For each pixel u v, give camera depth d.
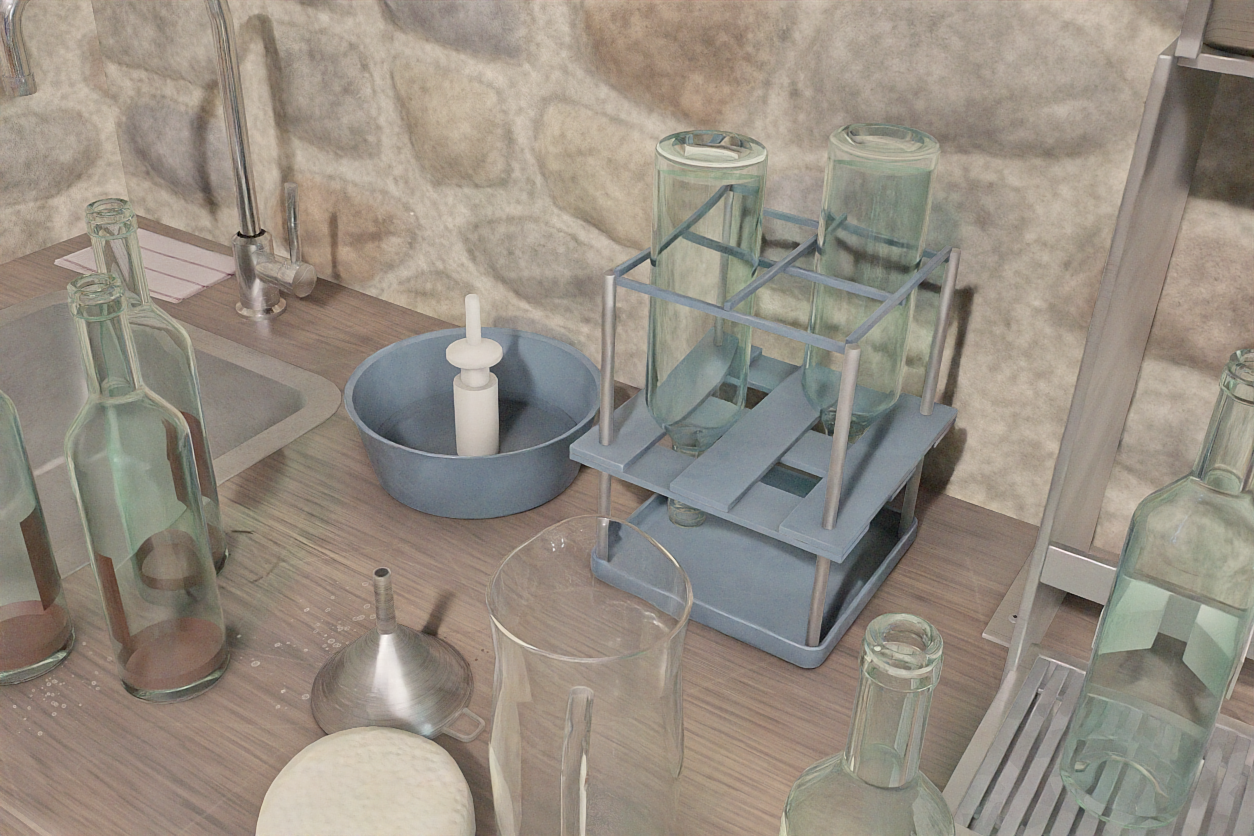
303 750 0.768
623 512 1.060
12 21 1.013
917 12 0.940
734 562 1.000
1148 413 0.983
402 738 0.777
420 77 1.238
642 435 0.932
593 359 1.285
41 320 1.350
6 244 1.469
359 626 0.928
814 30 1.000
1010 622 0.947
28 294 1.377
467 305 1.033
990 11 0.912
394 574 0.981
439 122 1.239
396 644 0.838
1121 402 0.904
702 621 0.934
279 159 1.418
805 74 1.020
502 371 1.181
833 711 0.867
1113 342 0.773
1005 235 0.987
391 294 1.398
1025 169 0.958
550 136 1.178
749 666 0.903
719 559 1.003
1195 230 0.901
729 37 1.035
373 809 0.725
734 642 0.925
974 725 0.859
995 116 0.939
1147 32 0.867
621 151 1.137
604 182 1.160
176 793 0.789
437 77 1.228
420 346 1.154
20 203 1.472
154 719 0.843
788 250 1.087
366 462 1.114
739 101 1.060
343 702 0.834
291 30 1.317
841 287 0.859
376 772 0.749
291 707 0.856
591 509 1.063
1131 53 0.880
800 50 1.015
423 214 1.329
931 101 0.960
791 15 1.006
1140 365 0.975
